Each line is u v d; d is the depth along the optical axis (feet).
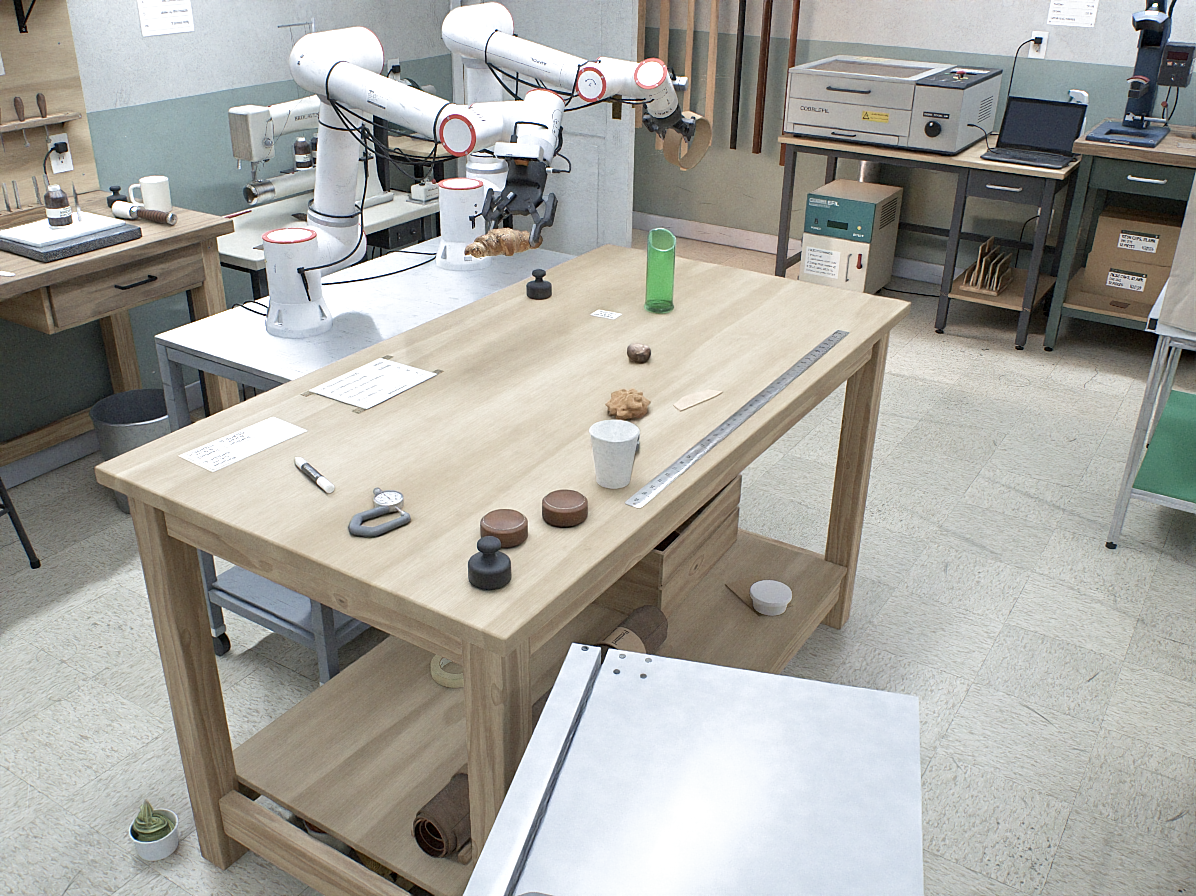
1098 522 11.439
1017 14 16.296
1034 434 13.314
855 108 15.719
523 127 6.948
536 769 4.152
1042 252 15.139
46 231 9.821
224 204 13.313
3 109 10.705
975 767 8.185
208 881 7.164
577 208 16.057
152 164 12.337
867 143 15.814
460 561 5.171
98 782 7.949
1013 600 10.148
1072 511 11.641
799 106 16.158
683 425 6.523
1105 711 8.761
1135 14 13.926
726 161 19.768
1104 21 15.710
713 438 6.356
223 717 6.864
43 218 10.759
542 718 4.410
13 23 10.569
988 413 13.845
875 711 4.465
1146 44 14.710
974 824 7.677
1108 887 7.186
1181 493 10.455
